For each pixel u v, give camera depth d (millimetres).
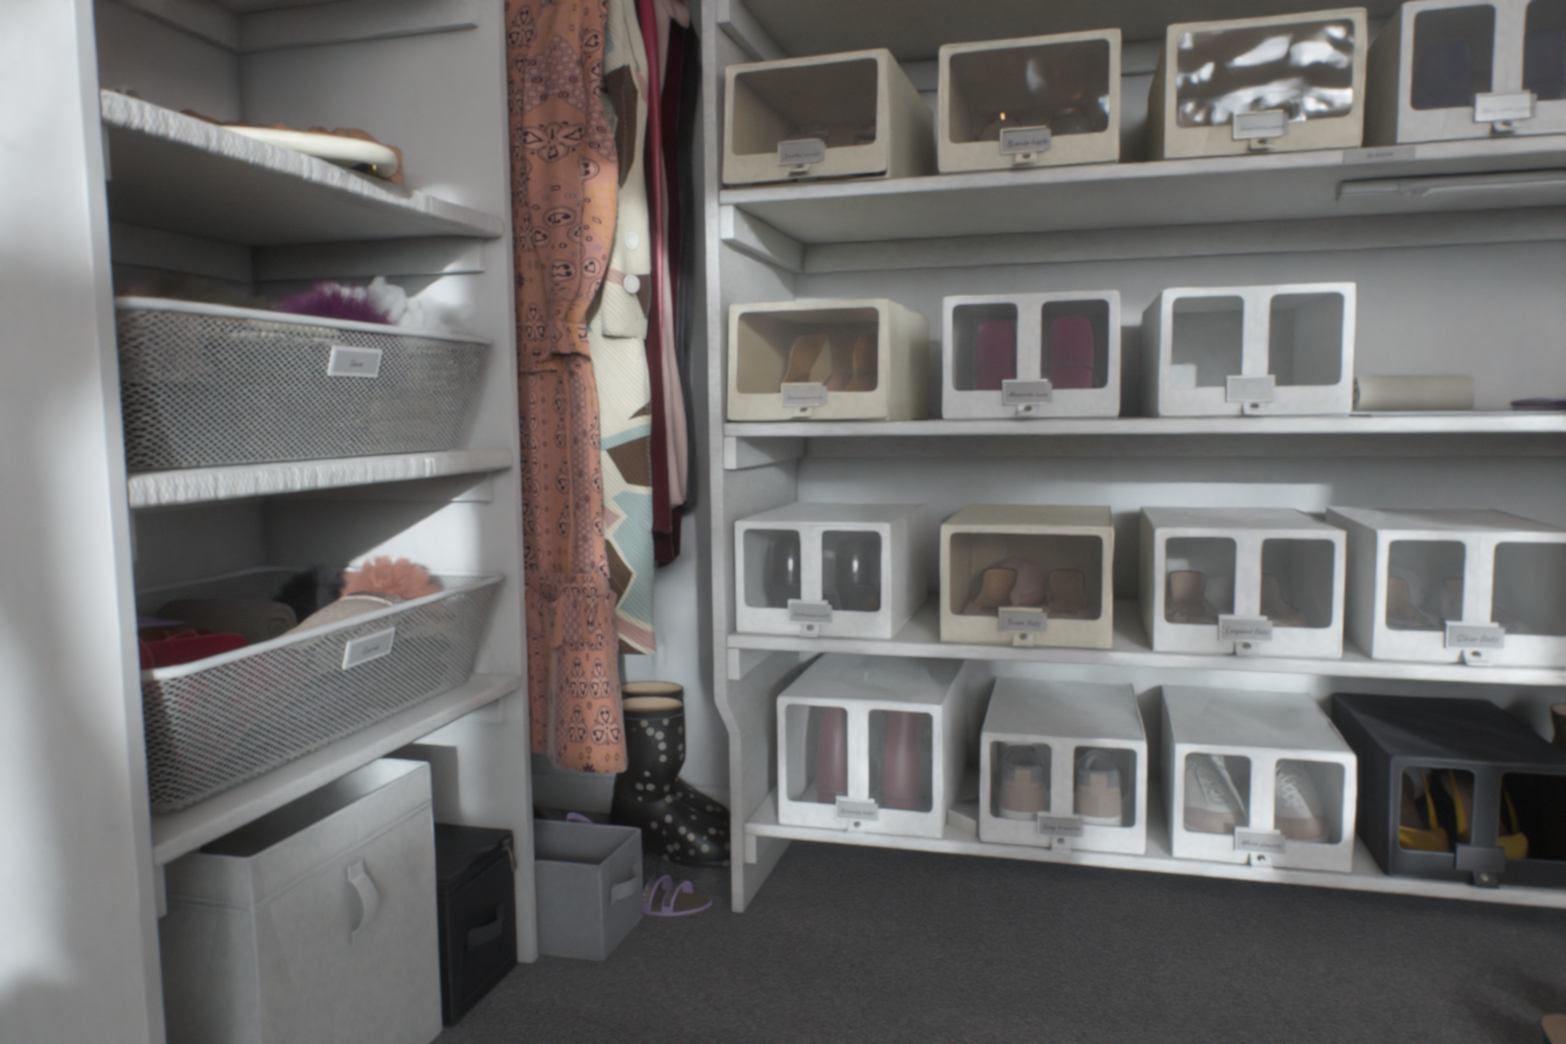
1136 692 1839
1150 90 1614
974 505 1786
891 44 1728
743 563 1567
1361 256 1690
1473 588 1330
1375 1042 1312
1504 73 1264
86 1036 912
